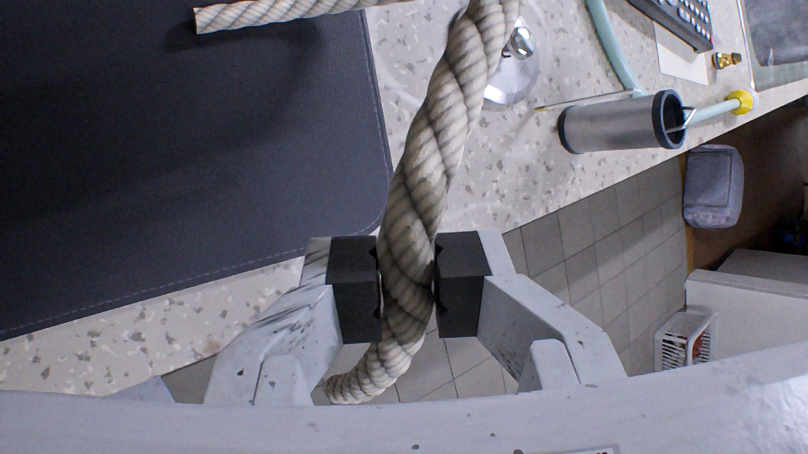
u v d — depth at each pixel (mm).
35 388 137
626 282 1845
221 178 171
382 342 97
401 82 215
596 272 1714
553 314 68
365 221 206
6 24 120
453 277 78
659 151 351
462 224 242
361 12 196
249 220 178
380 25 207
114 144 147
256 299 187
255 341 64
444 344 1338
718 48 431
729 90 450
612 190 1735
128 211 152
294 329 69
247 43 171
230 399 55
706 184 1969
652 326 2022
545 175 273
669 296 2096
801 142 3884
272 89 179
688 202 2053
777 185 3274
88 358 149
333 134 195
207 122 166
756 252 2326
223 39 165
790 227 3678
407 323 91
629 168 325
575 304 1657
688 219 2073
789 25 796
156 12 149
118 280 152
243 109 173
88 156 142
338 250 85
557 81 275
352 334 86
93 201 145
